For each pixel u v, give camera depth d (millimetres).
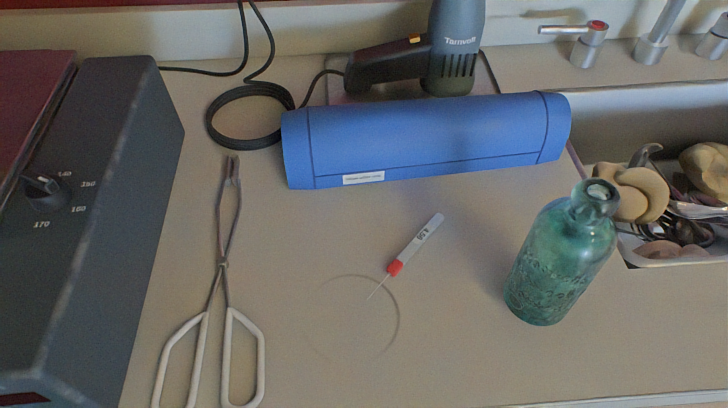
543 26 661
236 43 701
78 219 361
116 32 673
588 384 409
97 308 358
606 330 441
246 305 457
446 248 499
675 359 424
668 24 667
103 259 371
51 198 357
